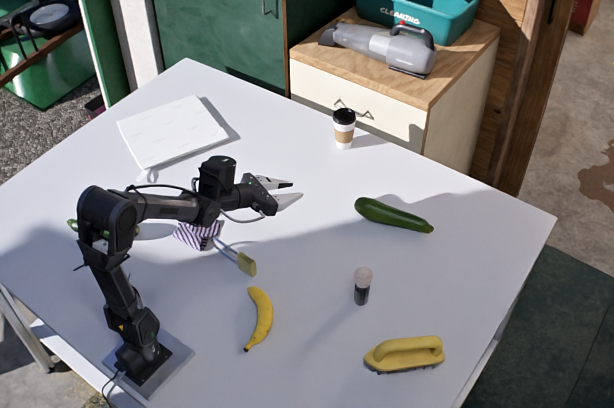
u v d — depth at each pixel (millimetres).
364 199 1460
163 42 2236
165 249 1425
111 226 895
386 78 1741
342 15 2015
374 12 1941
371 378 1182
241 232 1461
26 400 1949
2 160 2853
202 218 1154
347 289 1339
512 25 1941
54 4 3297
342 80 1802
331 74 1815
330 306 1308
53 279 1361
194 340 1249
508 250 1409
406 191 1553
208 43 2078
